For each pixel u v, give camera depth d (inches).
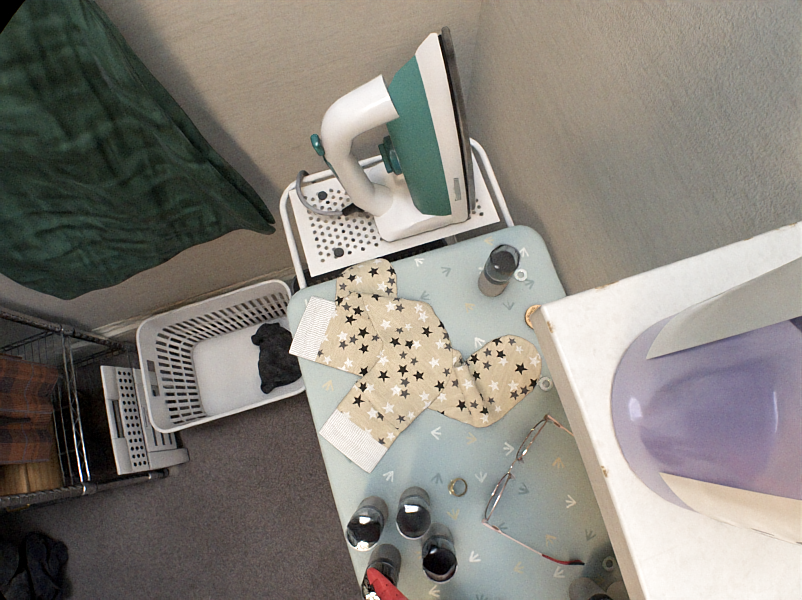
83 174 19.73
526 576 18.32
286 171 31.89
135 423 43.64
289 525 49.97
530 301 21.27
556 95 18.41
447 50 13.61
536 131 21.49
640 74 12.88
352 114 15.13
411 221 21.79
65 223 24.04
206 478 51.23
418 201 20.50
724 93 10.06
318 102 26.25
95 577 48.12
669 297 7.03
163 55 19.45
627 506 6.27
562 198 21.07
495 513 18.98
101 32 14.01
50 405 33.77
